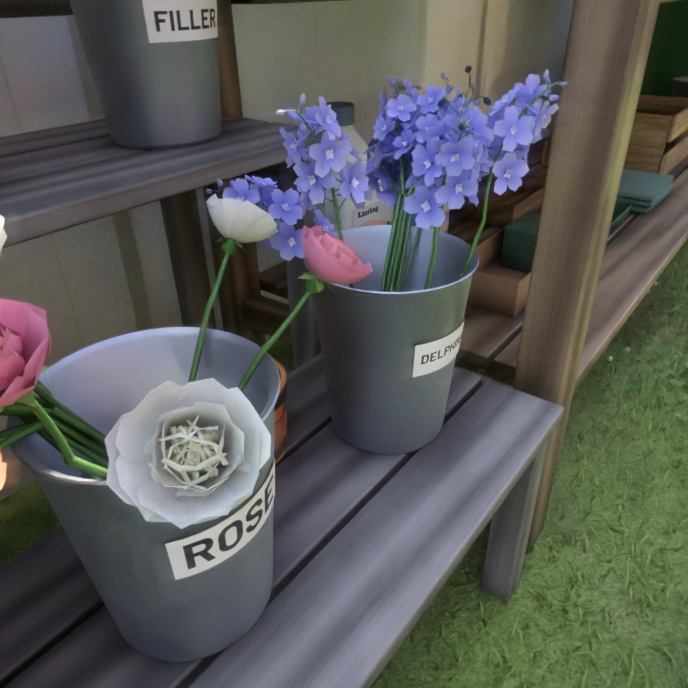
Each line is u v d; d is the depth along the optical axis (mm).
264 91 1094
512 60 1866
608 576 812
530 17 1876
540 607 773
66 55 800
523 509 688
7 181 521
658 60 1993
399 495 542
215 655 425
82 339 953
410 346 510
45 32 771
